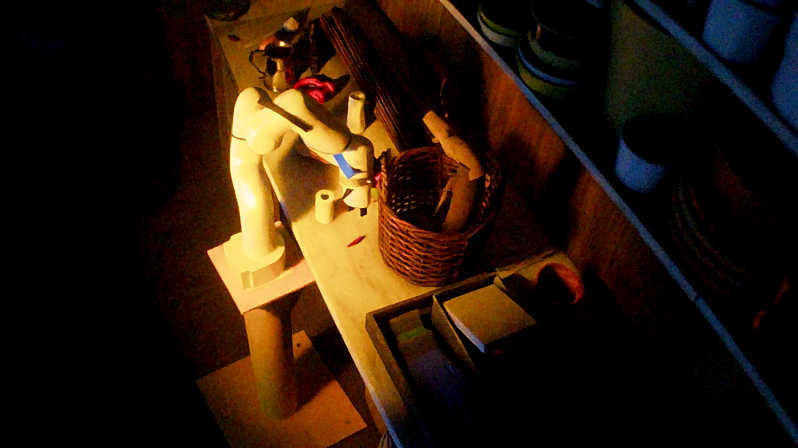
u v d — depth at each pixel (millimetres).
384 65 2111
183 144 3148
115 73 2373
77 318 2459
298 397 2366
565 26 1142
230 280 1688
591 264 1616
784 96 667
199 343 2471
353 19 2303
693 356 1343
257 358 1983
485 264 1655
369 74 1954
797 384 733
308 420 2311
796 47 627
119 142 2585
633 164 937
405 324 1466
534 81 1100
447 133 1384
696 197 848
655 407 1341
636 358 1517
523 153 1767
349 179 1554
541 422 1381
